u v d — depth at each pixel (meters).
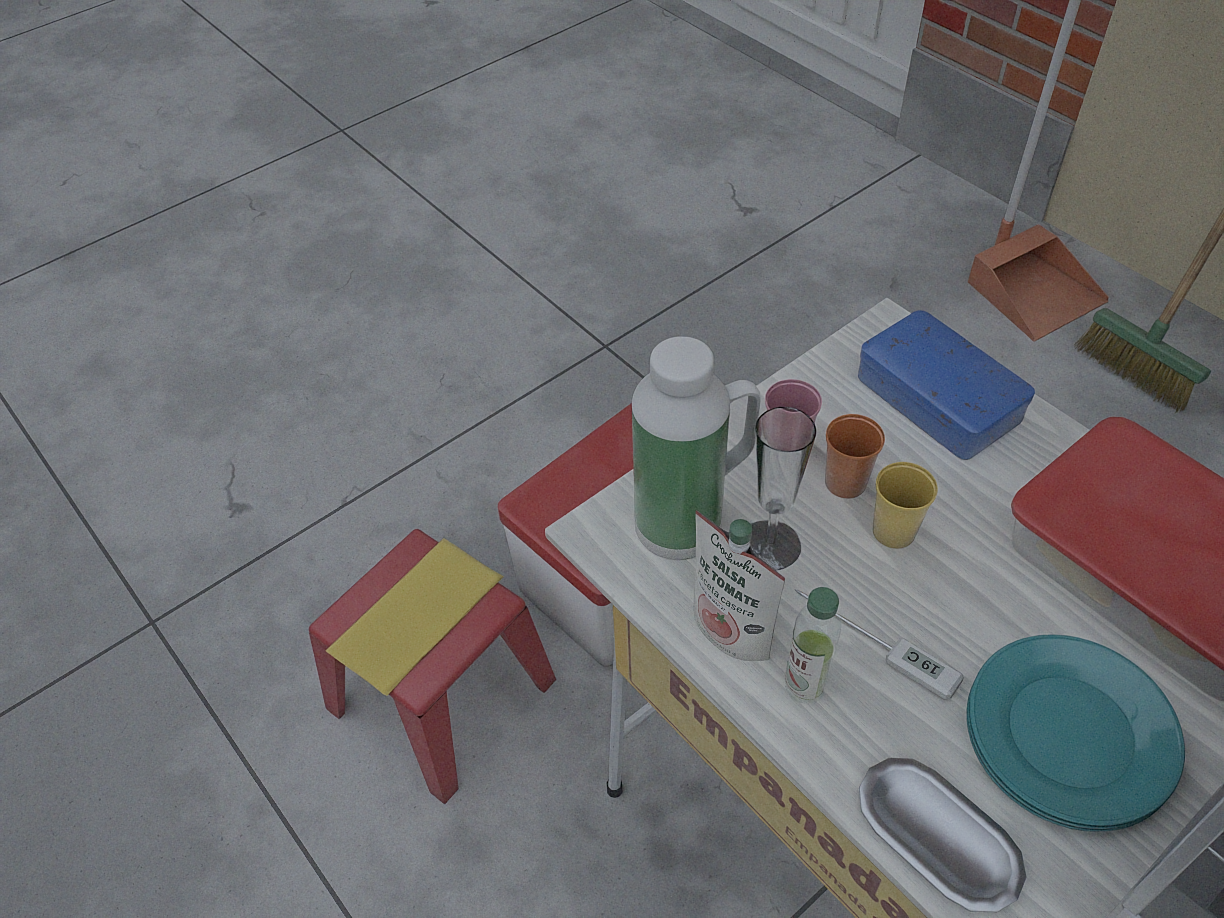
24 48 3.560
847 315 2.660
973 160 2.934
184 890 1.817
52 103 3.348
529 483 2.005
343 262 2.834
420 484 2.357
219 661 2.092
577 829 1.866
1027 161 2.522
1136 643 1.165
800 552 1.251
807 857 1.218
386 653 1.770
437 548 1.902
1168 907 0.911
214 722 2.011
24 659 2.106
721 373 2.546
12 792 1.934
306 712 2.019
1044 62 2.632
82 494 2.363
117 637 2.132
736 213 2.923
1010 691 1.106
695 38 3.496
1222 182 2.443
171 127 3.249
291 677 2.066
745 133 3.156
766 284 2.739
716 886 1.800
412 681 1.741
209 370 2.594
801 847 1.216
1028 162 2.524
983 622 1.186
